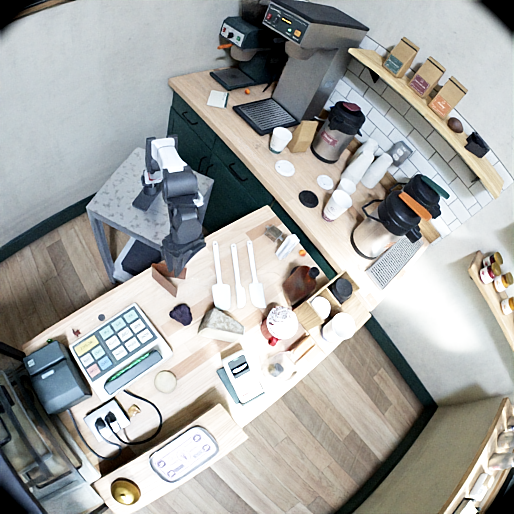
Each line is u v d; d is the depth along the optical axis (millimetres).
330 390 1937
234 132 1416
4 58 695
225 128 1413
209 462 667
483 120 944
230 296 1038
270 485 1543
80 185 1756
